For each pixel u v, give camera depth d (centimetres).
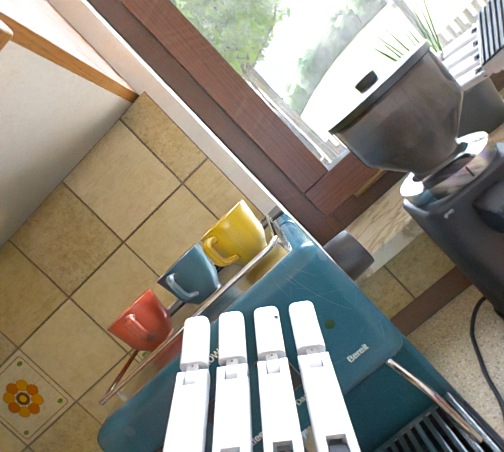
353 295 23.4
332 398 13.6
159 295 59.4
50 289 60.4
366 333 23.6
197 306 35.3
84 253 59.0
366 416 38.3
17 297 61.1
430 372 37.4
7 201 48.9
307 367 15.2
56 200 57.8
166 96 54.8
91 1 66.3
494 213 30.4
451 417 28.8
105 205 57.4
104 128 54.1
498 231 33.1
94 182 56.9
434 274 56.0
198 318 18.6
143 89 54.8
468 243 34.9
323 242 71.2
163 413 24.9
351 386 24.3
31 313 61.4
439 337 50.4
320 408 13.3
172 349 28.2
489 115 51.9
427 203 36.8
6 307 61.5
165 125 54.8
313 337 16.5
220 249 30.9
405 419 38.1
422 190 36.1
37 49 31.1
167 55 67.1
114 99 49.2
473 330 46.2
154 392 24.9
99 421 64.2
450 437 33.0
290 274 23.3
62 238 58.8
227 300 27.0
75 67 37.1
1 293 61.1
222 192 55.9
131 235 58.3
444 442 33.1
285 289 23.4
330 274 23.2
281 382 14.7
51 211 58.1
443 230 35.6
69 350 62.1
